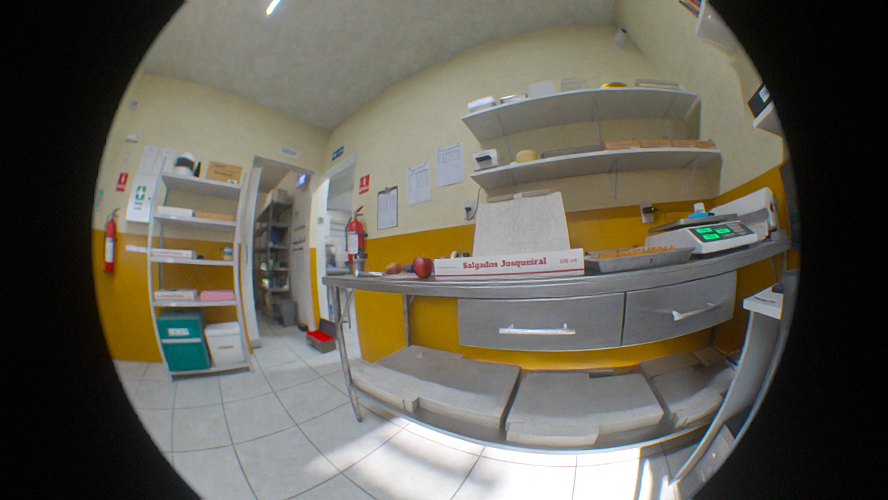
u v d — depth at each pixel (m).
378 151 1.692
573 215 0.927
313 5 0.549
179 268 0.676
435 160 1.370
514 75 1.099
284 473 0.255
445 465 0.528
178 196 0.660
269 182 3.340
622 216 0.789
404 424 0.826
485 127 1.047
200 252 0.910
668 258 0.279
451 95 1.347
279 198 2.588
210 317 0.908
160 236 0.476
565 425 0.402
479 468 0.495
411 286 0.589
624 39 0.605
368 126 1.830
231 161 1.178
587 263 0.508
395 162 1.565
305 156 2.022
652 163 0.626
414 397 0.671
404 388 0.738
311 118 1.938
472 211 1.204
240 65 0.708
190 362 0.436
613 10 0.462
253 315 1.438
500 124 0.958
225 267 1.152
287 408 0.721
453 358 1.046
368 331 1.612
